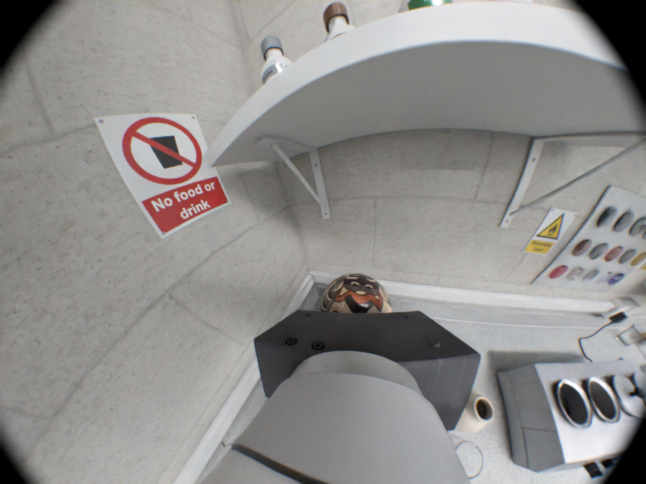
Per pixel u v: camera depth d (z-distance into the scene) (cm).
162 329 9.9
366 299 15.7
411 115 8.2
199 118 9.9
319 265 46.3
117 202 5.1
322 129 12.3
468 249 18.6
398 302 38.0
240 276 22.8
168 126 7.0
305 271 47.7
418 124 10.3
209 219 16.1
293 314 11.2
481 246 16.4
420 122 9.6
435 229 20.8
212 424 11.8
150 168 7.2
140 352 6.8
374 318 8.8
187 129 9.1
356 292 16.7
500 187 9.2
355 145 18.4
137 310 7.5
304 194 30.2
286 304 38.0
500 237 12.9
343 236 33.7
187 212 12.7
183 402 9.4
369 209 25.8
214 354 16.6
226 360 18.7
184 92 6.4
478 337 21.7
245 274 23.9
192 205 13.1
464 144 9.5
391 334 6.1
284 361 5.6
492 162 8.2
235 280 21.7
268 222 28.4
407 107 6.8
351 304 16.0
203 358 14.6
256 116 6.6
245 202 21.8
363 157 19.3
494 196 10.6
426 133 11.8
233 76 10.4
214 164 12.0
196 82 6.7
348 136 16.4
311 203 31.2
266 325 30.0
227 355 19.1
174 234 11.7
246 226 23.0
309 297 49.2
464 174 12.2
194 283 14.7
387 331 6.5
